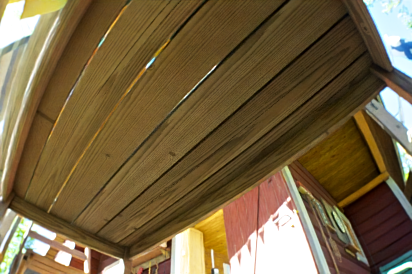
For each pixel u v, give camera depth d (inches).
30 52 25.28
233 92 24.19
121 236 42.99
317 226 77.53
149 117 25.81
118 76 22.45
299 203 74.60
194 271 121.34
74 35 19.27
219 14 19.00
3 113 42.18
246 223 80.17
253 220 76.10
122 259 43.78
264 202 75.59
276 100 24.90
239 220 85.05
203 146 28.78
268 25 19.63
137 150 28.94
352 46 20.56
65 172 31.07
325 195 132.32
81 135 26.97
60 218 39.16
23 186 33.18
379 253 117.20
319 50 21.08
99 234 42.66
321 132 24.65
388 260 109.60
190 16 19.98
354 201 153.93
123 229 41.17
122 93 23.72
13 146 23.85
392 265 100.91
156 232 41.15
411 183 112.74
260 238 70.04
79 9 16.09
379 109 63.78
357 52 20.95
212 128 27.09
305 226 67.51
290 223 60.98
